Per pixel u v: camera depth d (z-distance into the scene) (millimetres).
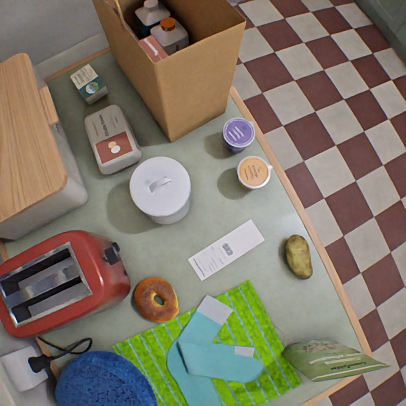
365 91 1704
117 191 813
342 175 1610
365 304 1496
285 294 774
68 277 587
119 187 815
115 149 758
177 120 728
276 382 731
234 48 566
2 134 654
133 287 773
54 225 796
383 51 1767
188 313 760
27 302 606
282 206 812
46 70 1593
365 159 1628
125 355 739
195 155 832
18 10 1133
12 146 649
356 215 1575
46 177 637
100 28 1535
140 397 625
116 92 862
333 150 1633
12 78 680
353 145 1641
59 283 585
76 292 651
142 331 755
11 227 685
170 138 807
